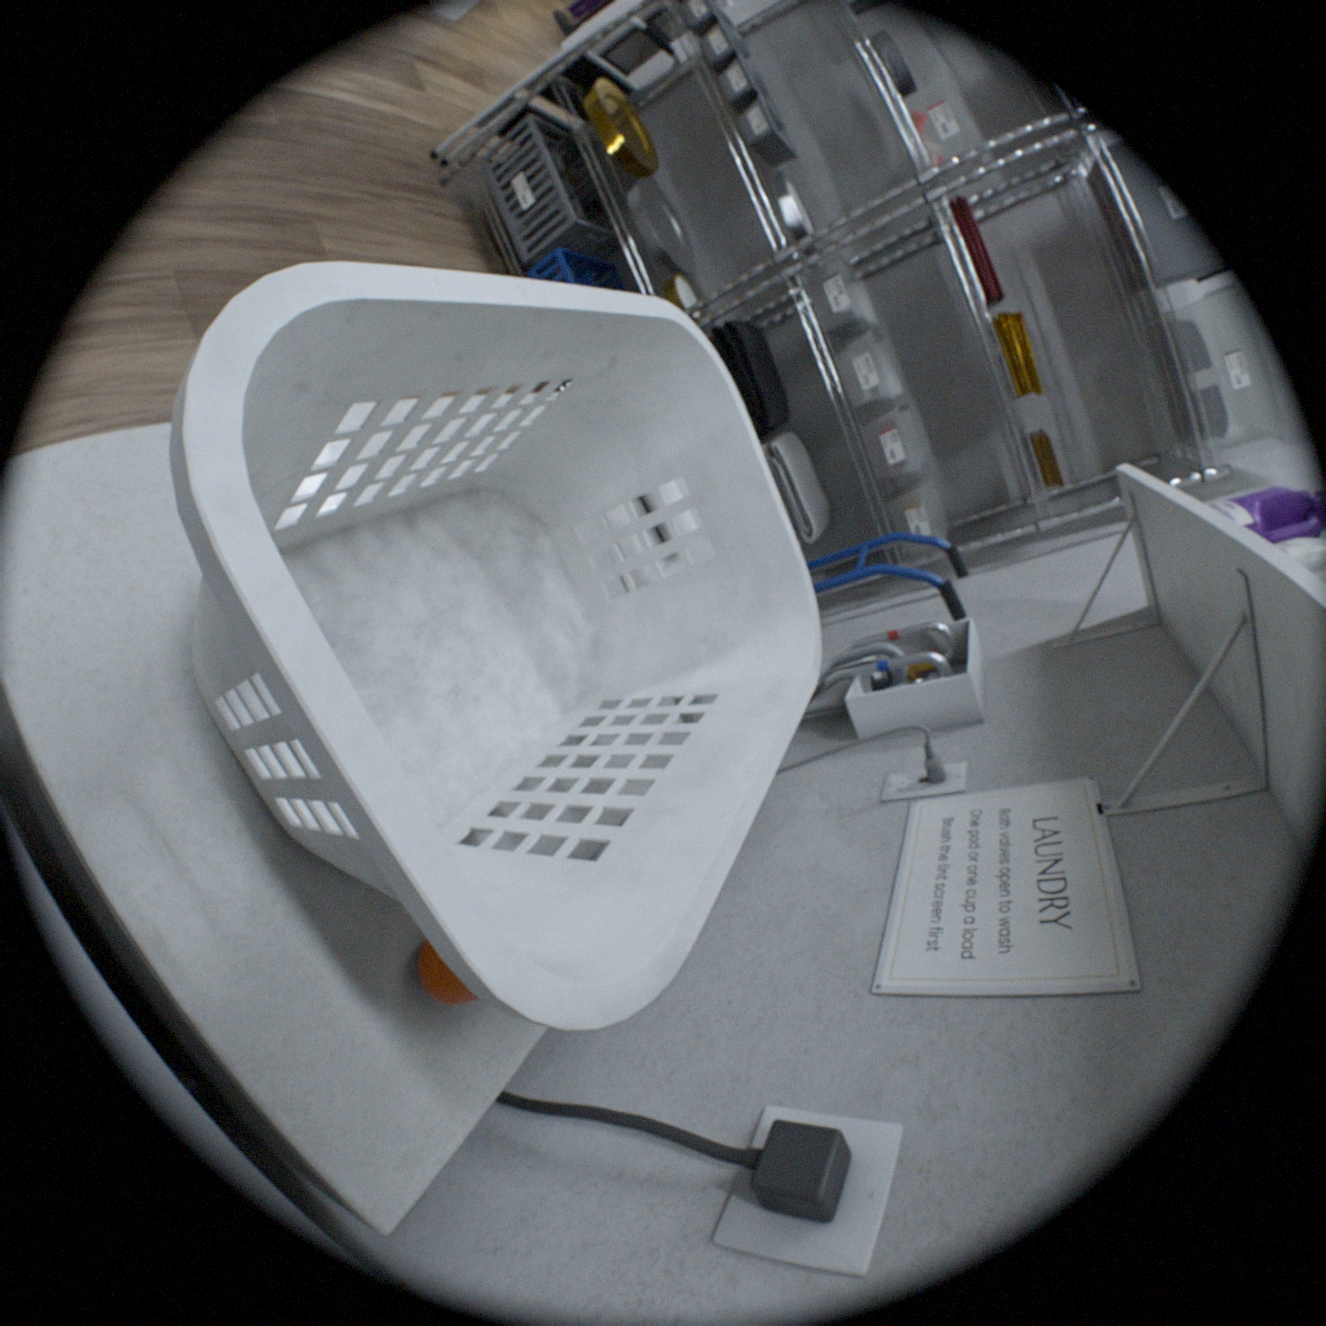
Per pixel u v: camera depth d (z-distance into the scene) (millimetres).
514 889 366
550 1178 467
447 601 532
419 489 496
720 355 1788
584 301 371
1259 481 1297
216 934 329
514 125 1853
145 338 1050
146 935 297
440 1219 454
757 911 710
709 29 1458
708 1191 410
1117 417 1669
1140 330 1552
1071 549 1471
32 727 272
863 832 769
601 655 675
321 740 182
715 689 563
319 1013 365
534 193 1808
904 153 1656
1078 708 809
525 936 304
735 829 371
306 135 1456
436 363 318
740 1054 525
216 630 264
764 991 587
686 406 562
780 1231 356
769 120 1453
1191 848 501
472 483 576
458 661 526
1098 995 421
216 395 174
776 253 1538
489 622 566
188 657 354
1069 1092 363
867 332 1914
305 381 254
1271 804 487
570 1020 232
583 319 381
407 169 1777
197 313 1152
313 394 269
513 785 501
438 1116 409
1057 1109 356
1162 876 492
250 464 273
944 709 912
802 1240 344
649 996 273
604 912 326
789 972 598
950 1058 434
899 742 948
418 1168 383
